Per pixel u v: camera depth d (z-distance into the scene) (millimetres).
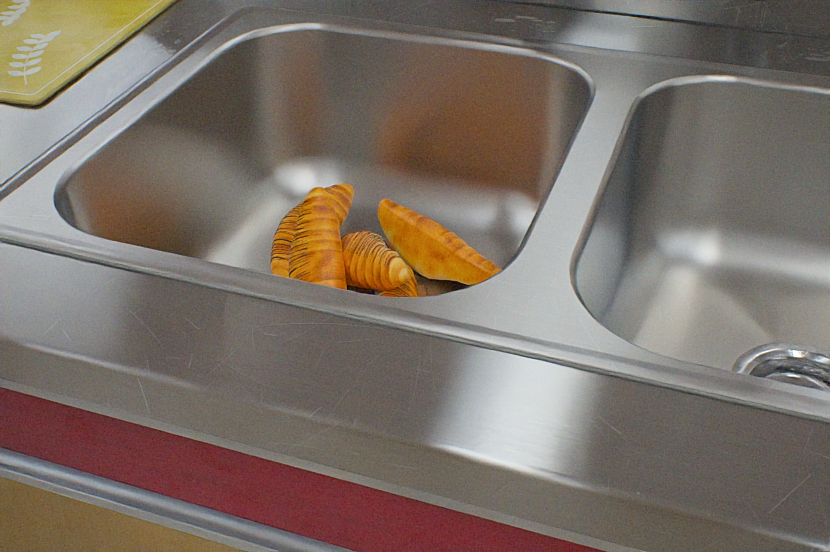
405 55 983
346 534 638
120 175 828
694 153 924
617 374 567
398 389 562
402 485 553
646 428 534
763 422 536
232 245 993
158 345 597
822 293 927
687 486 500
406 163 1050
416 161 1045
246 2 1055
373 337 600
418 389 562
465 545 601
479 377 569
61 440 692
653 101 872
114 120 835
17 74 903
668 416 541
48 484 733
